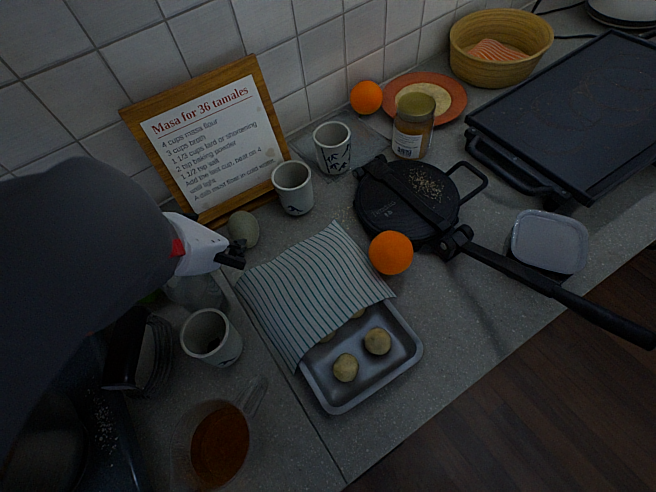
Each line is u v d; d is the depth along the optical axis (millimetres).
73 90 552
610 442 1222
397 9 779
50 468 400
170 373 598
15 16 465
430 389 539
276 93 758
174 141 636
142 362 613
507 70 801
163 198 786
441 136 799
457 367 550
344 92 863
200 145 659
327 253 643
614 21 888
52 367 184
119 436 514
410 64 921
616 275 1507
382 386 530
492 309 589
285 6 640
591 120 703
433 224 629
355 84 864
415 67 934
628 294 1462
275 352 595
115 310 277
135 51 561
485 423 1288
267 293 618
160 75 605
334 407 523
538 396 1313
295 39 696
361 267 629
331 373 566
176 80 625
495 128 722
